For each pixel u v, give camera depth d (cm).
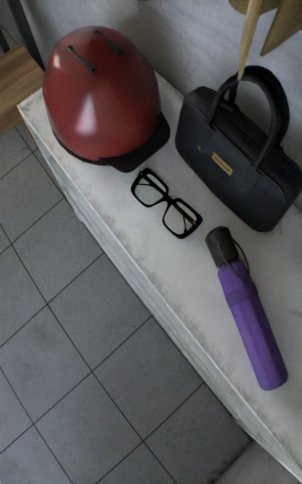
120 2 55.6
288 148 44.7
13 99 82.9
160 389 98.2
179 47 51.0
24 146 131.1
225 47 42.2
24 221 119.1
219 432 92.9
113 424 94.7
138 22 55.5
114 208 51.7
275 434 39.5
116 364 101.2
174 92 59.8
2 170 127.4
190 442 92.2
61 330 105.2
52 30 97.0
